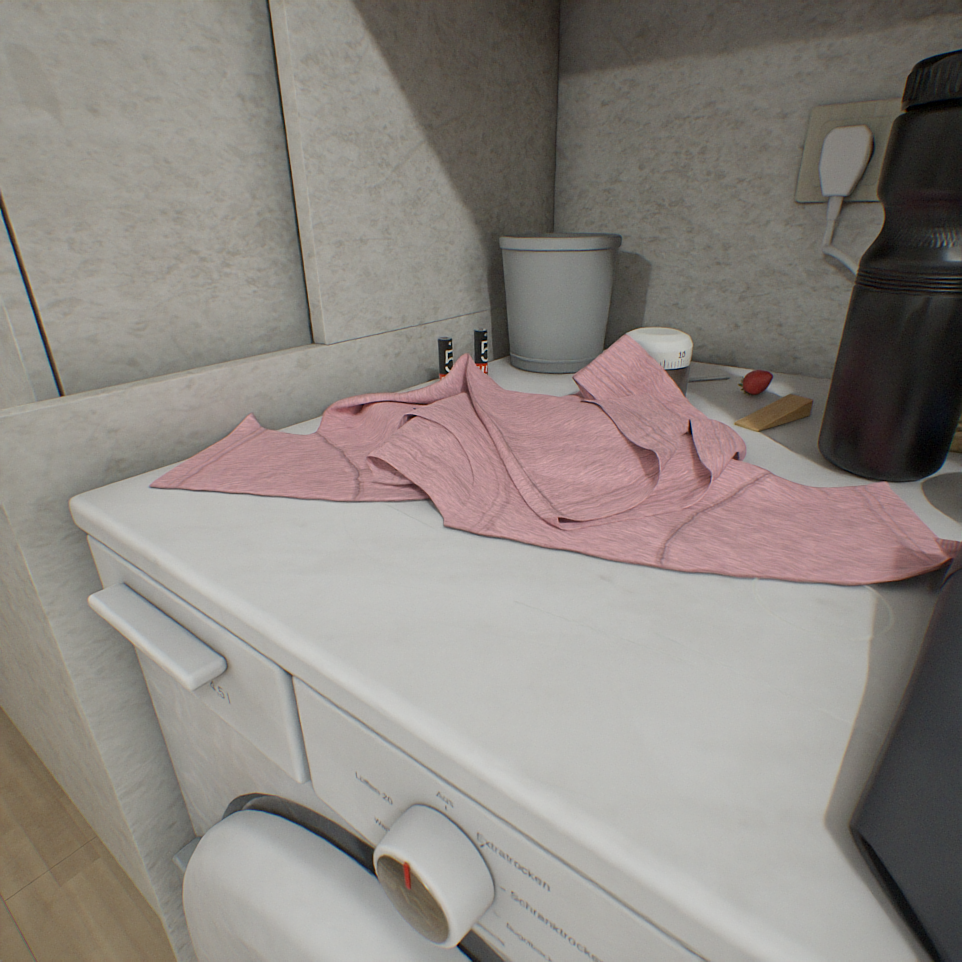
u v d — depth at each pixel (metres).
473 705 0.218
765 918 0.151
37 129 0.373
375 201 0.540
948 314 0.332
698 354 0.715
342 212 0.516
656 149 0.666
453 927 0.209
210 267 0.478
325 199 0.499
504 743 0.202
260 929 0.310
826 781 0.187
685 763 0.194
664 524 0.333
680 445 0.400
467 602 0.274
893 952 0.144
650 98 0.653
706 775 0.189
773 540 0.315
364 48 0.494
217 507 0.367
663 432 0.395
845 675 0.228
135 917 0.950
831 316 0.618
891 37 0.521
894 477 0.376
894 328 0.347
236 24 0.449
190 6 0.422
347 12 0.474
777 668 0.232
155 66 0.415
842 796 0.182
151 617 0.340
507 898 0.220
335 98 0.484
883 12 0.518
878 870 0.158
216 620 0.295
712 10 0.592
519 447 0.397
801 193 0.590
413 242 0.588
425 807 0.232
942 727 0.183
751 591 0.279
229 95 0.458
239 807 0.440
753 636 0.250
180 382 0.442
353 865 0.300
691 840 0.170
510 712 0.214
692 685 0.225
